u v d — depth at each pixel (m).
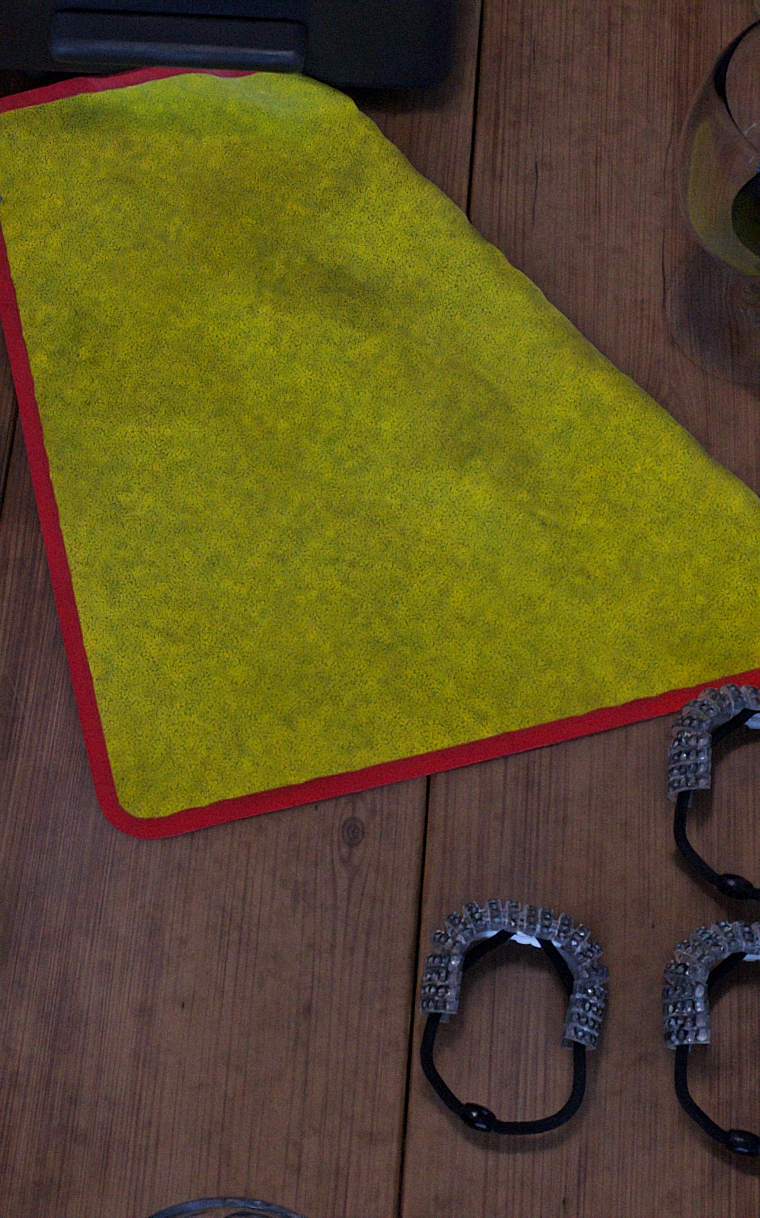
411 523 0.662
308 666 0.645
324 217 0.705
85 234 0.710
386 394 0.672
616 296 0.697
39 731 0.642
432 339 0.685
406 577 0.656
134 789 0.631
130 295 0.700
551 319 0.682
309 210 0.707
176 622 0.652
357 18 0.670
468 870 0.621
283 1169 0.588
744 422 0.677
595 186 0.715
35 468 0.675
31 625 0.656
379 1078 0.598
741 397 0.681
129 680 0.645
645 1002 0.604
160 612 0.654
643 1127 0.590
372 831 0.627
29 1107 0.597
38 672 0.650
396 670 0.644
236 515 0.666
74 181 0.718
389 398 0.671
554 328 0.680
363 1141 0.591
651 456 0.662
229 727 0.638
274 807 0.628
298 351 0.681
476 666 0.643
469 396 0.676
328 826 0.628
